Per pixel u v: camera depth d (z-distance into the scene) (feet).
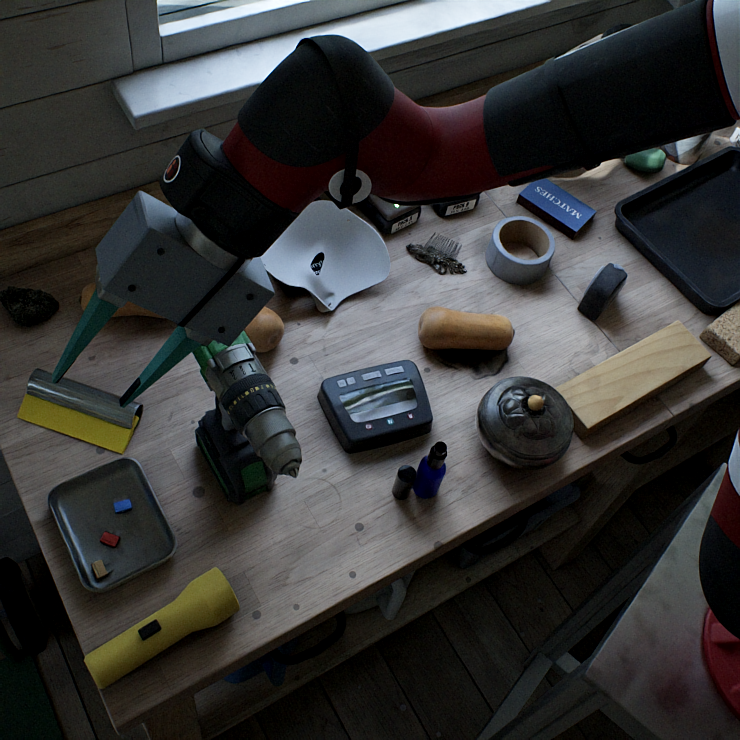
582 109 2.123
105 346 3.664
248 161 2.141
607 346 4.006
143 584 3.125
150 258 2.223
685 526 3.484
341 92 2.040
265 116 2.095
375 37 3.745
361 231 3.921
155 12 3.270
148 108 3.321
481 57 4.489
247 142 2.137
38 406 3.425
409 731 5.756
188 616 2.936
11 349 3.598
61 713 5.551
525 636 6.213
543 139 2.208
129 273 2.232
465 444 3.619
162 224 2.230
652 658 3.164
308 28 3.724
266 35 3.639
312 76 2.052
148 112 3.312
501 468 3.577
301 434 3.547
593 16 4.732
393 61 4.157
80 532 3.192
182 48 3.462
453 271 4.143
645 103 2.042
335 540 3.310
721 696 3.113
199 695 4.951
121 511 3.241
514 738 3.970
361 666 5.951
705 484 3.713
